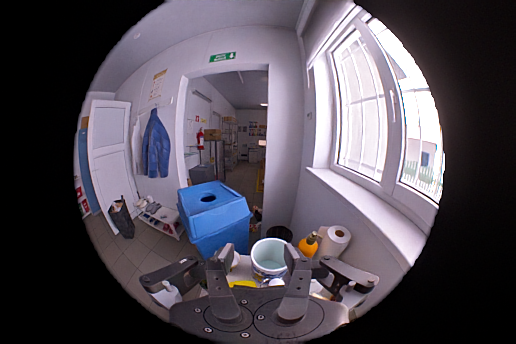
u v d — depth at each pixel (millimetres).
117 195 715
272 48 785
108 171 574
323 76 625
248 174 3932
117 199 698
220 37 733
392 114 177
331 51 498
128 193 980
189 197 769
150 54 582
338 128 665
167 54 736
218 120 3605
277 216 1179
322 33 289
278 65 839
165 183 1139
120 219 521
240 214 759
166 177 1120
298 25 564
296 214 1041
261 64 859
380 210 215
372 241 177
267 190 1110
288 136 993
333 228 326
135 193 1144
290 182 1087
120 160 846
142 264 386
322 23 223
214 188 973
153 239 841
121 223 520
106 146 516
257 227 1474
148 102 906
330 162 766
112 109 490
